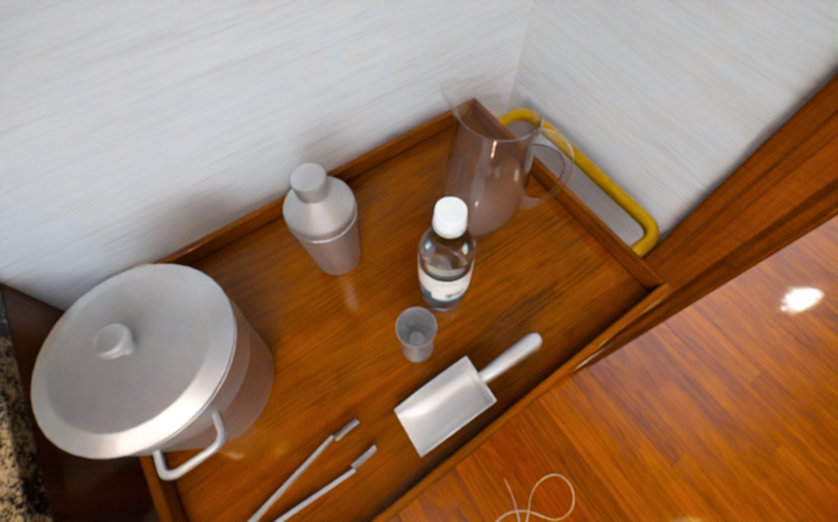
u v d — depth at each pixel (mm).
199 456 375
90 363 372
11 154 413
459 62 708
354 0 510
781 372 1329
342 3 504
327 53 542
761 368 1334
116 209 527
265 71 509
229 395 409
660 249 716
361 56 578
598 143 743
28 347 487
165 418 356
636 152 683
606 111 692
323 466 494
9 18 341
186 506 473
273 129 581
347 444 506
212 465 493
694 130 581
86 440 348
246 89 512
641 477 1184
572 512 1141
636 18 569
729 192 559
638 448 1219
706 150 581
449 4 603
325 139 655
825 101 424
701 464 1201
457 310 589
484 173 705
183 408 361
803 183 487
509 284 609
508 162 718
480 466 1191
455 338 570
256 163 607
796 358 1351
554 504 1149
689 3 505
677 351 1357
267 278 608
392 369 549
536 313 588
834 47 415
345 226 500
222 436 385
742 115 519
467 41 682
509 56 779
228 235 619
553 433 1235
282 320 578
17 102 385
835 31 408
